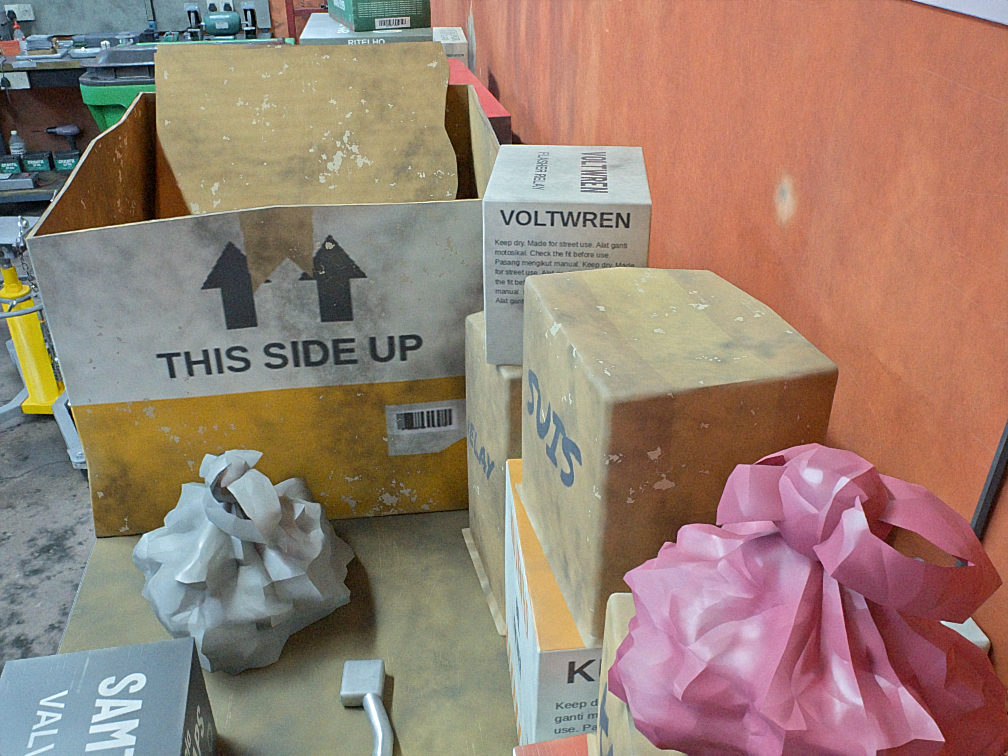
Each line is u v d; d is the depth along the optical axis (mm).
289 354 646
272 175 874
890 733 235
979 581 235
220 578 575
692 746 268
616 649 332
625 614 345
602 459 362
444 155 898
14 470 3123
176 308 620
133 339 628
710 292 439
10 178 5181
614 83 846
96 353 630
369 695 558
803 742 236
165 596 570
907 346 415
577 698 424
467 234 623
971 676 256
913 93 394
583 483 384
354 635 616
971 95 357
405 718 557
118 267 603
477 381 588
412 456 705
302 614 598
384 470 707
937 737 235
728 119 595
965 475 381
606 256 494
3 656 2394
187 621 566
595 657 412
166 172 862
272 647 592
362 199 883
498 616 629
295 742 541
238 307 625
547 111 1150
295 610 591
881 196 426
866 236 442
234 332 633
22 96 5501
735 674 260
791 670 246
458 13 1976
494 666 594
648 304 432
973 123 357
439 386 677
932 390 399
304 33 1666
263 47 894
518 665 507
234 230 601
